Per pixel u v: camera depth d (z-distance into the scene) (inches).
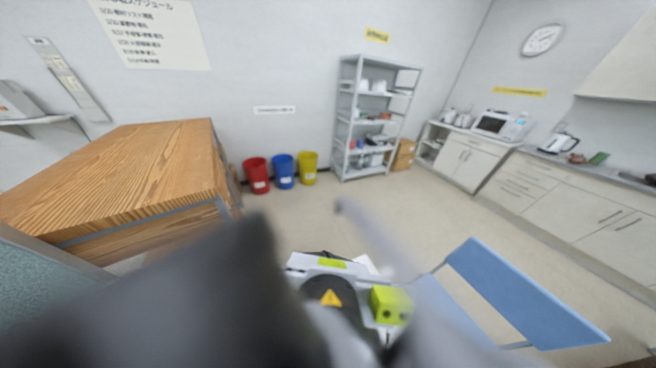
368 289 4.98
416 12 59.25
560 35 53.58
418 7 58.35
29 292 8.56
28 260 8.79
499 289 20.44
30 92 33.68
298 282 4.94
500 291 20.35
